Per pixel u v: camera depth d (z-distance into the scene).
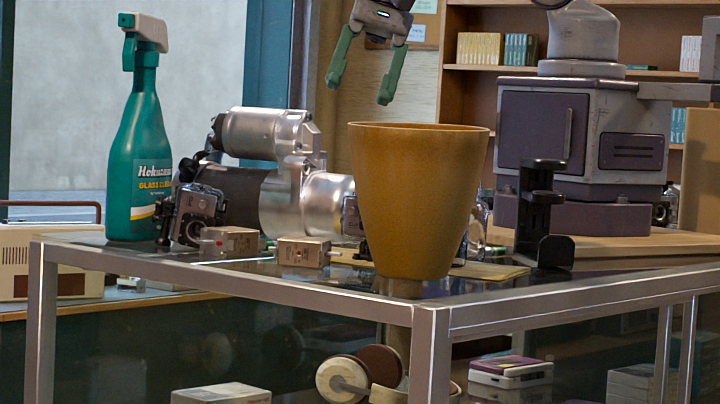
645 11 4.390
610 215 1.871
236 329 4.166
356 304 1.338
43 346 1.653
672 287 1.670
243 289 1.432
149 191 1.616
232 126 1.729
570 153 1.881
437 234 1.395
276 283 1.403
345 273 4.666
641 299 1.608
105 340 3.759
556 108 1.903
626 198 1.899
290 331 4.363
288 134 1.699
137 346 3.854
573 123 1.877
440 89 4.725
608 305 1.546
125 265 1.545
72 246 1.615
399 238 1.396
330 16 5.137
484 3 4.604
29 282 1.654
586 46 1.913
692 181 2.077
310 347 4.449
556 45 1.935
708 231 2.060
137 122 1.611
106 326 3.757
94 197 14.274
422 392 1.291
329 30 5.141
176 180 1.763
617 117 1.877
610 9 4.468
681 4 4.180
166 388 3.959
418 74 4.971
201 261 1.820
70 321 3.656
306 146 1.707
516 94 1.966
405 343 4.707
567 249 1.566
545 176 1.656
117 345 3.795
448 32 4.725
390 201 1.385
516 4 4.542
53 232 3.679
